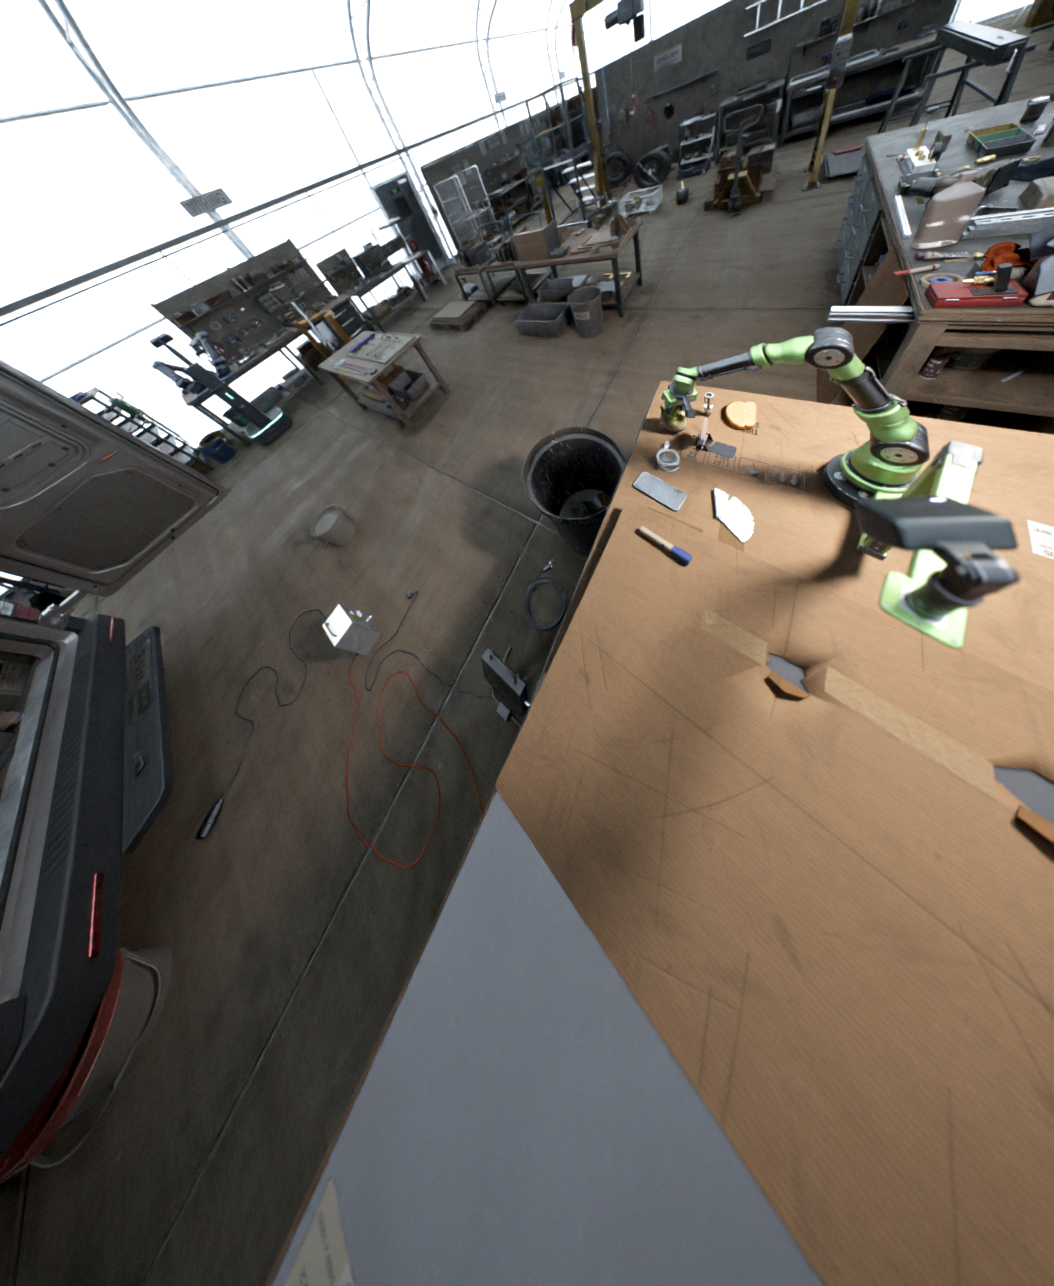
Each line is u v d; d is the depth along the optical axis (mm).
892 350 1580
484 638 1656
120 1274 857
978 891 434
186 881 1376
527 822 610
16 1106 858
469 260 4566
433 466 2743
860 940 438
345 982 1062
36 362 3522
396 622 1875
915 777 509
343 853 1276
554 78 10210
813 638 655
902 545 339
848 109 5091
